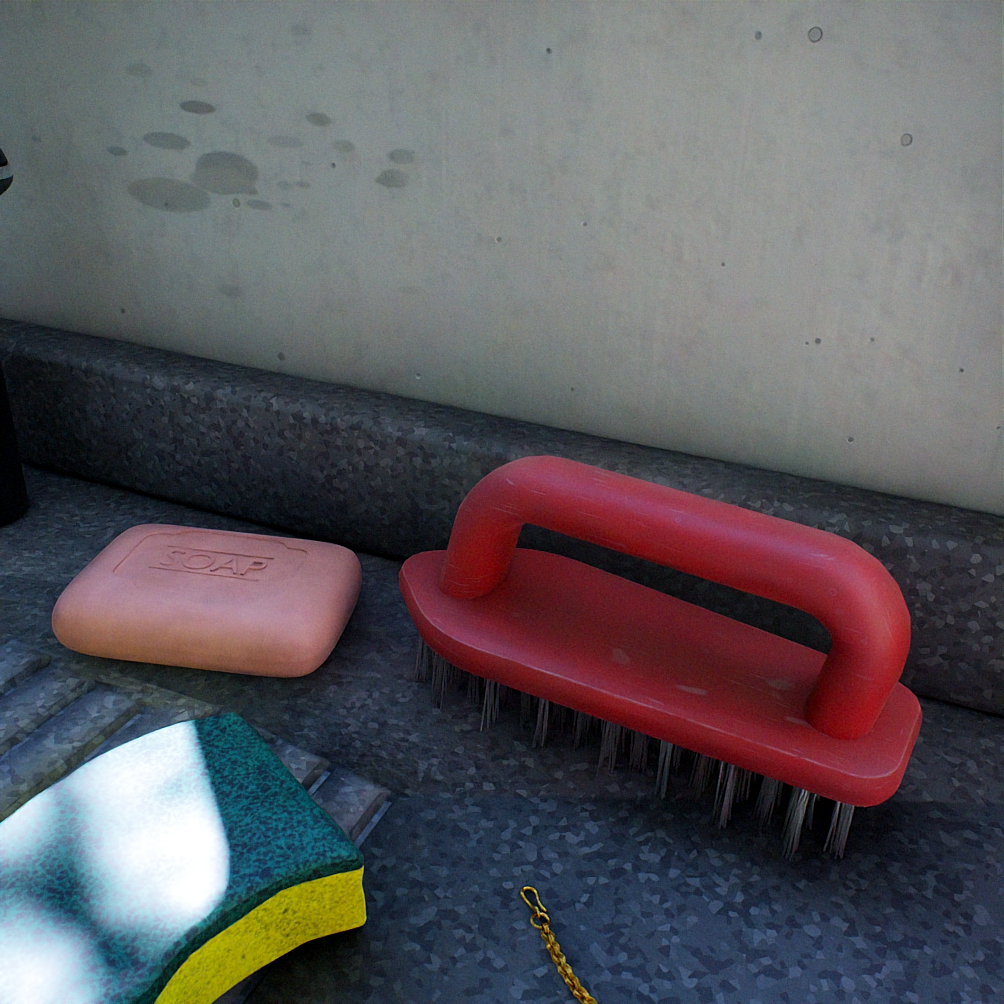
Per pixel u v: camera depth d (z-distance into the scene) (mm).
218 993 220
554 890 254
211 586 326
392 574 387
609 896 253
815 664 285
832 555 248
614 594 314
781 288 323
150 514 422
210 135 383
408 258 371
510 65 328
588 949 239
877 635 242
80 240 429
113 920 210
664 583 349
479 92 335
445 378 386
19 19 396
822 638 334
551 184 339
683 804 283
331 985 228
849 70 290
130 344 435
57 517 417
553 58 322
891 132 293
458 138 345
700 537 258
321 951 236
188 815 237
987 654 314
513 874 258
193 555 340
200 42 369
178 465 418
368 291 384
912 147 292
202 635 313
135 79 386
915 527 312
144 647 316
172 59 376
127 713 310
